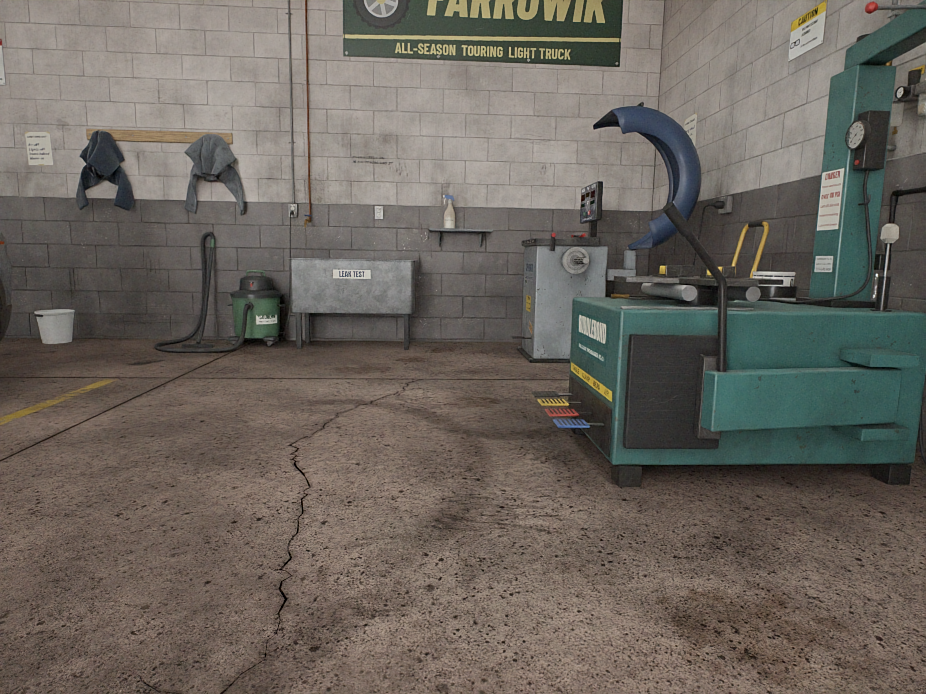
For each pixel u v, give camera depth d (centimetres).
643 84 518.9
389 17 497.7
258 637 116.9
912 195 246.6
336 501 182.7
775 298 254.6
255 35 493.7
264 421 269.7
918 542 162.2
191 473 203.9
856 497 193.1
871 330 197.1
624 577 141.5
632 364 190.3
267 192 511.9
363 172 514.6
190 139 500.4
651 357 190.4
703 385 181.3
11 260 506.8
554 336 438.6
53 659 109.5
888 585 140.0
